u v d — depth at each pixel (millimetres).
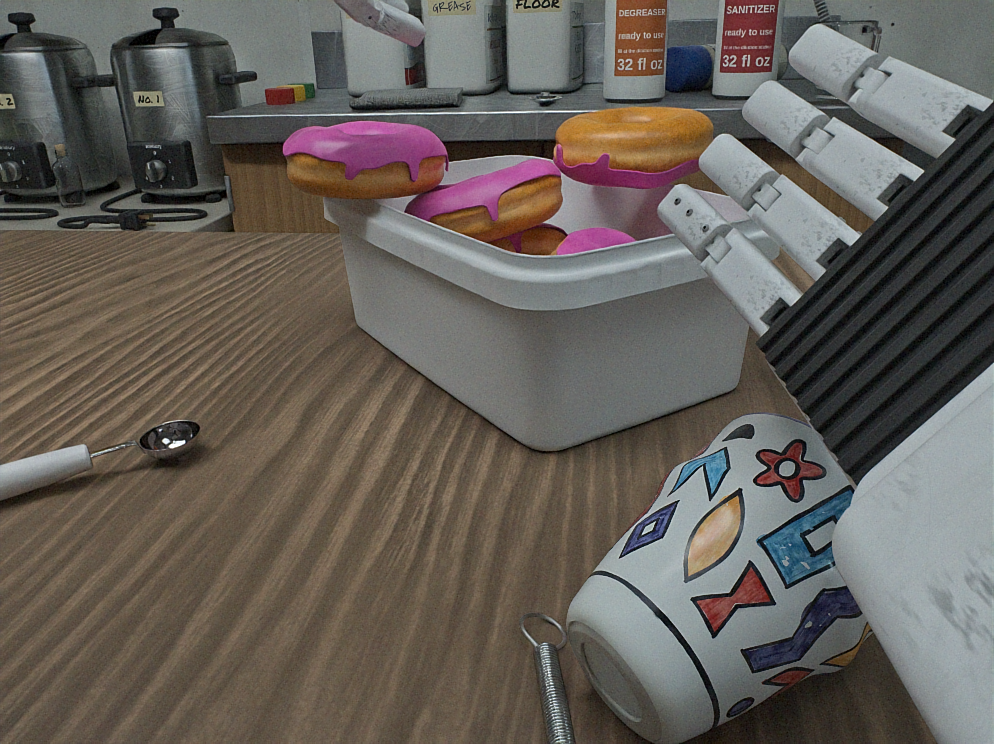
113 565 329
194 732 250
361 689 264
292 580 317
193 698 263
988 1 1311
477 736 245
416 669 271
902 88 206
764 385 470
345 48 1265
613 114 529
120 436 434
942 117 191
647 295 389
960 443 79
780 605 220
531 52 1222
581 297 357
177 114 1276
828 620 223
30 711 259
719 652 216
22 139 1324
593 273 357
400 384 486
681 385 430
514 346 383
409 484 380
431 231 418
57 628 295
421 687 264
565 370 381
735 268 228
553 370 380
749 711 251
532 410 392
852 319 168
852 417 151
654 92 1075
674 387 428
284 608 302
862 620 228
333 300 638
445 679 267
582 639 236
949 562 73
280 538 343
